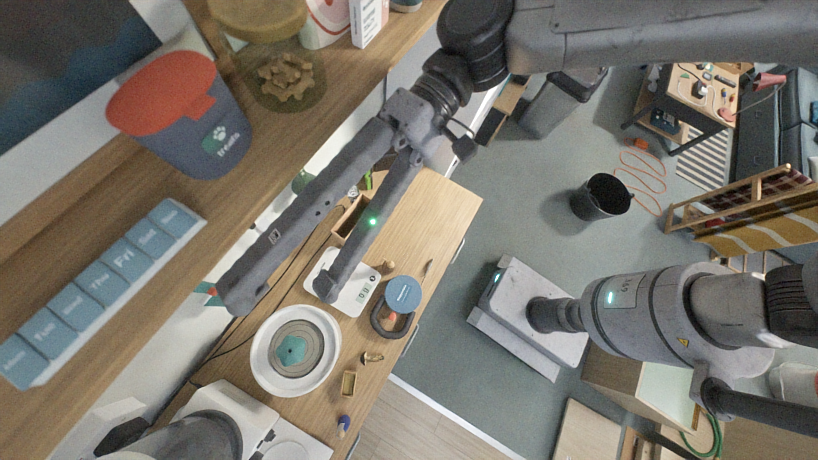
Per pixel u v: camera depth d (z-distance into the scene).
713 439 1.403
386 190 0.374
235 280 0.278
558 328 1.205
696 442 1.387
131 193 0.261
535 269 1.744
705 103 1.886
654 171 2.168
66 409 0.200
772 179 1.572
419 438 1.352
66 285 0.228
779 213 1.443
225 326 0.709
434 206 0.896
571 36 0.245
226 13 0.224
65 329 0.202
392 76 0.724
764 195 1.603
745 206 1.536
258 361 0.589
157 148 0.209
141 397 0.545
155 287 0.236
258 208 0.278
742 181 1.632
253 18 0.226
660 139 2.302
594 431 1.427
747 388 1.657
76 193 0.248
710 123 1.920
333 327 0.623
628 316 0.777
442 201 0.906
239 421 0.549
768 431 1.280
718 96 1.943
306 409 0.662
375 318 0.731
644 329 0.733
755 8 0.187
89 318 0.206
